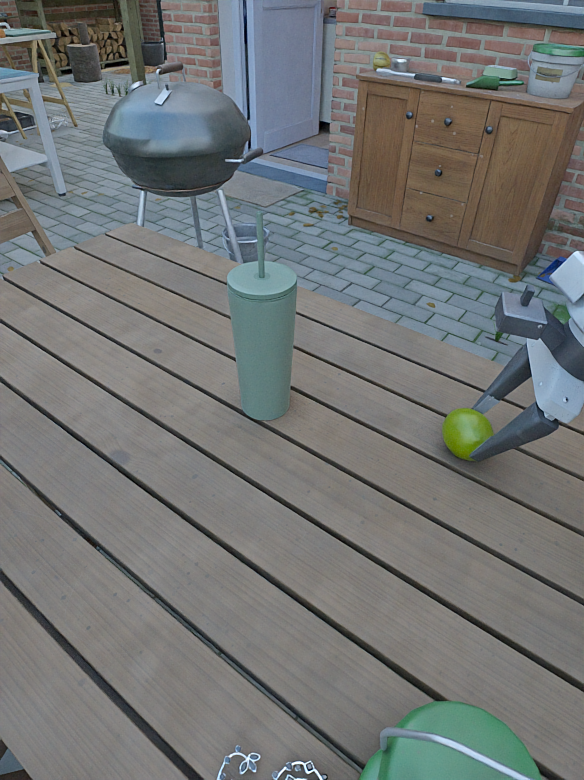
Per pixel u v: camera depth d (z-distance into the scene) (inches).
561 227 102.65
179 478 23.60
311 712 16.24
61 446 24.99
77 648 17.65
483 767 9.87
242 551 20.75
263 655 17.61
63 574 19.79
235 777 14.84
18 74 110.91
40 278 38.01
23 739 15.42
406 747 10.39
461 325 85.69
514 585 19.73
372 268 101.30
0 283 37.39
